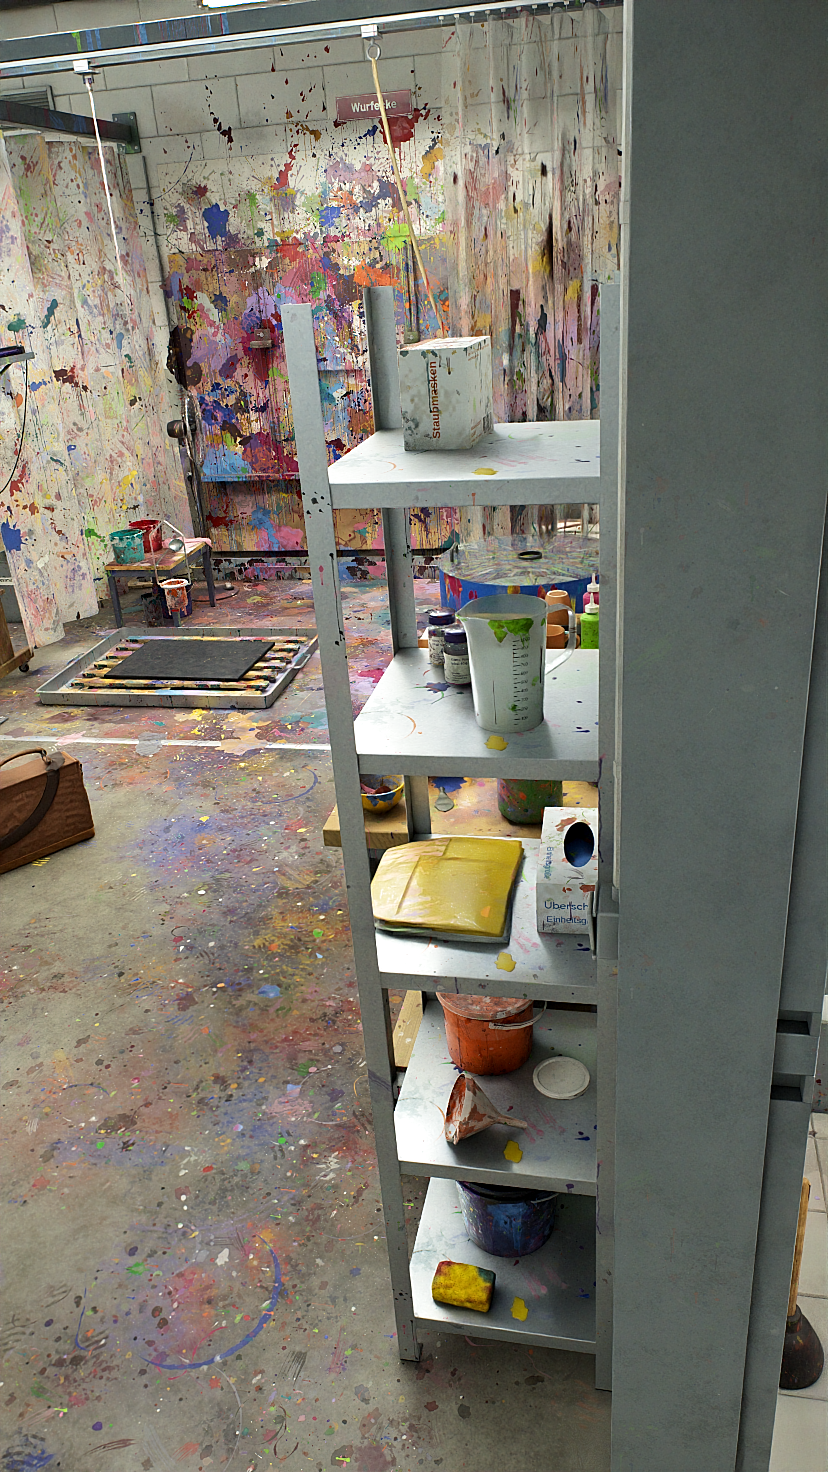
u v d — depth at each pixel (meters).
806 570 0.957
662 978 1.177
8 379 4.851
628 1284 1.394
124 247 6.268
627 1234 1.356
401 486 1.244
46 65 4.215
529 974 1.531
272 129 5.837
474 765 1.383
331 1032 2.758
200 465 6.699
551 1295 1.899
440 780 2.168
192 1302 2.069
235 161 5.938
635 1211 1.336
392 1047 2.297
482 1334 1.863
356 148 5.787
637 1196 1.324
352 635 5.593
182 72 5.806
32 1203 2.316
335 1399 1.875
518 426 1.544
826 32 0.787
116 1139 2.470
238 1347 1.977
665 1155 1.286
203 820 3.852
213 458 6.662
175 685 5.009
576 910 1.593
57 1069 2.701
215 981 2.986
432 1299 1.908
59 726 4.741
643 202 0.859
